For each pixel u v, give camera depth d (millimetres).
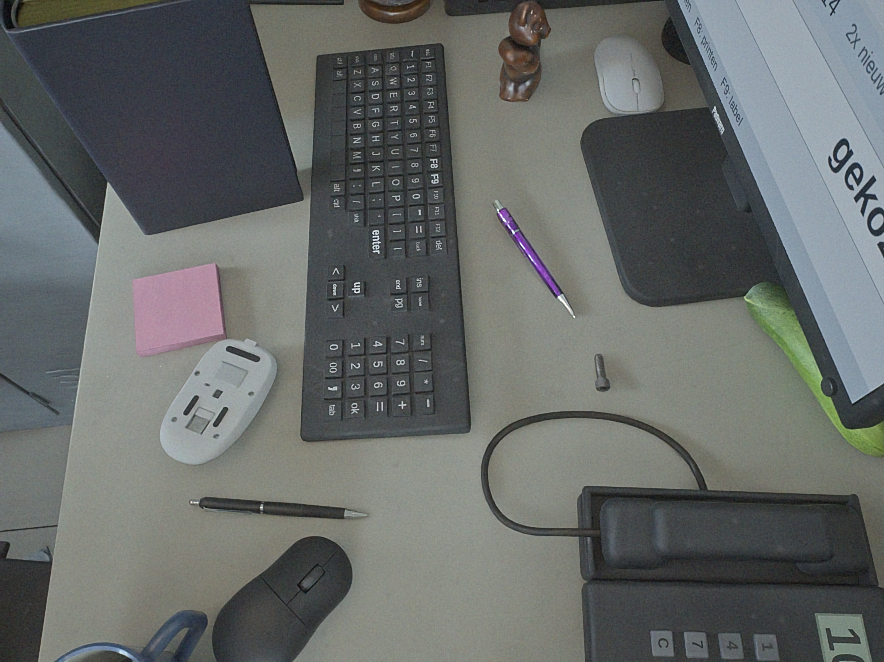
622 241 634
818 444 560
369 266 621
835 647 444
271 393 584
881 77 380
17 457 1320
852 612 452
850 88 406
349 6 800
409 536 530
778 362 593
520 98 725
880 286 401
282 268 639
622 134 692
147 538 530
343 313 599
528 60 667
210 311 608
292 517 537
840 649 443
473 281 632
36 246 789
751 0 496
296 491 546
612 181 665
